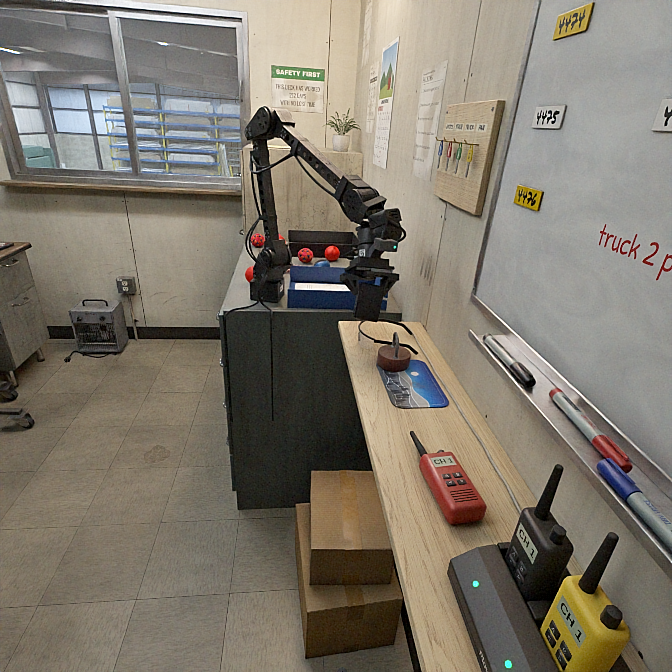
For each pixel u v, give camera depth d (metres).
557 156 0.583
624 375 0.465
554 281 0.588
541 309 0.618
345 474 1.415
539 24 0.626
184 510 1.728
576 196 0.544
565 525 0.581
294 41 2.301
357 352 1.032
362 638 1.272
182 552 1.561
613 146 0.482
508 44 0.737
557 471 0.422
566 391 0.557
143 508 1.725
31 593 1.399
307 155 1.099
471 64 0.886
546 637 0.416
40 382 2.471
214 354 2.880
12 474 1.844
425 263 1.177
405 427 0.783
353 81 2.416
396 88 1.502
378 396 0.869
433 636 0.462
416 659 1.235
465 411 0.839
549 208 0.600
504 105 0.749
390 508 0.614
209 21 2.245
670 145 0.410
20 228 2.596
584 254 0.529
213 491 1.824
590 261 0.518
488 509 0.623
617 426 0.475
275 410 1.532
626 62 0.464
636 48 0.451
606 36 0.494
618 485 0.404
